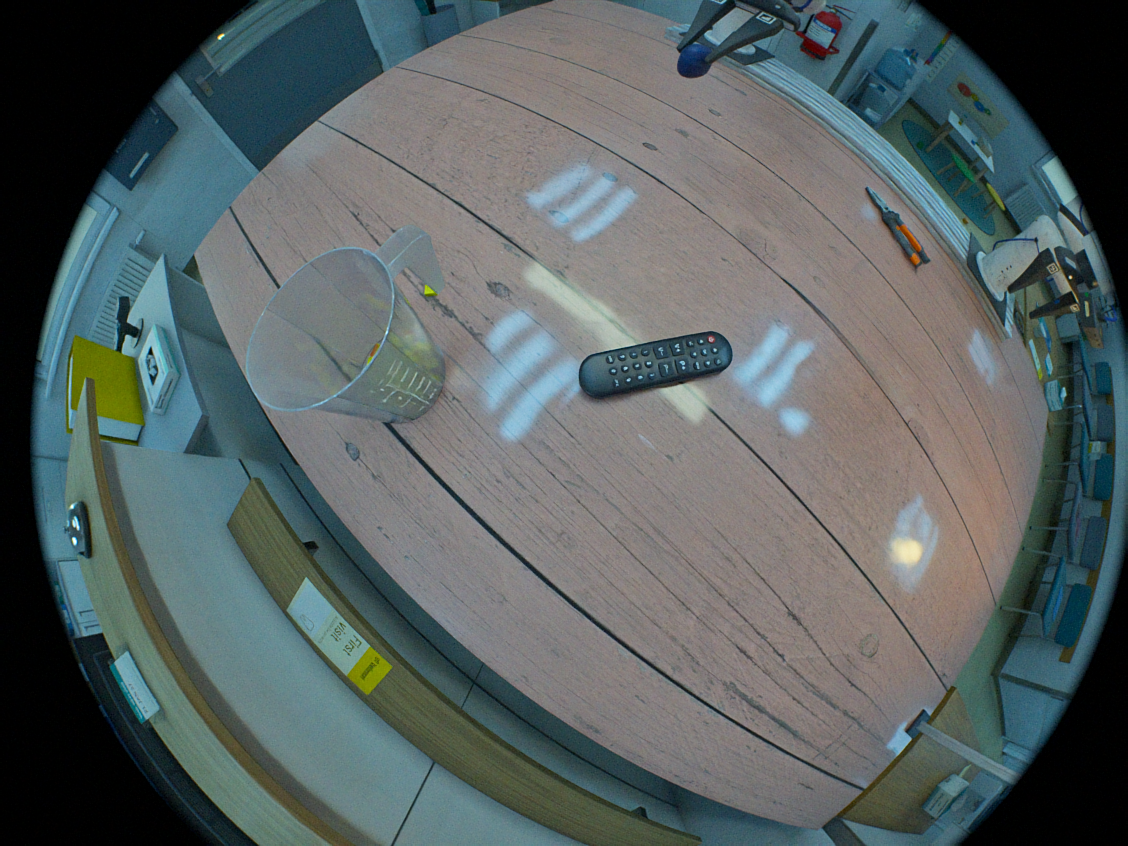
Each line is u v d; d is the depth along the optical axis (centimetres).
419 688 54.3
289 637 51.2
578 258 50.2
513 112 53.1
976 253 49.9
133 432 49.6
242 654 37.7
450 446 47.5
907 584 47.1
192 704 16.6
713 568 46.9
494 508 47.0
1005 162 111.5
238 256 49.7
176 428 53.8
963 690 121.1
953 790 33.2
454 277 49.6
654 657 45.6
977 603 46.8
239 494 66.4
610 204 51.2
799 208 52.5
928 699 44.7
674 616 46.2
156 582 28.6
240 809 14.2
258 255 49.7
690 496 47.7
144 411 53.7
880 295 51.5
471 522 46.7
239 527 55.6
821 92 53.2
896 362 50.4
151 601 25.3
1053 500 135.5
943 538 47.9
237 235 50.2
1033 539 131.7
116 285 70.2
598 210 51.1
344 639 54.6
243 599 47.1
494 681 97.7
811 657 45.8
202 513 50.2
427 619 100.1
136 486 33.7
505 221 50.6
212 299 48.7
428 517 46.6
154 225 80.0
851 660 45.8
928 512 48.3
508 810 51.4
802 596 46.7
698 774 43.6
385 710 53.5
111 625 15.5
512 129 52.6
